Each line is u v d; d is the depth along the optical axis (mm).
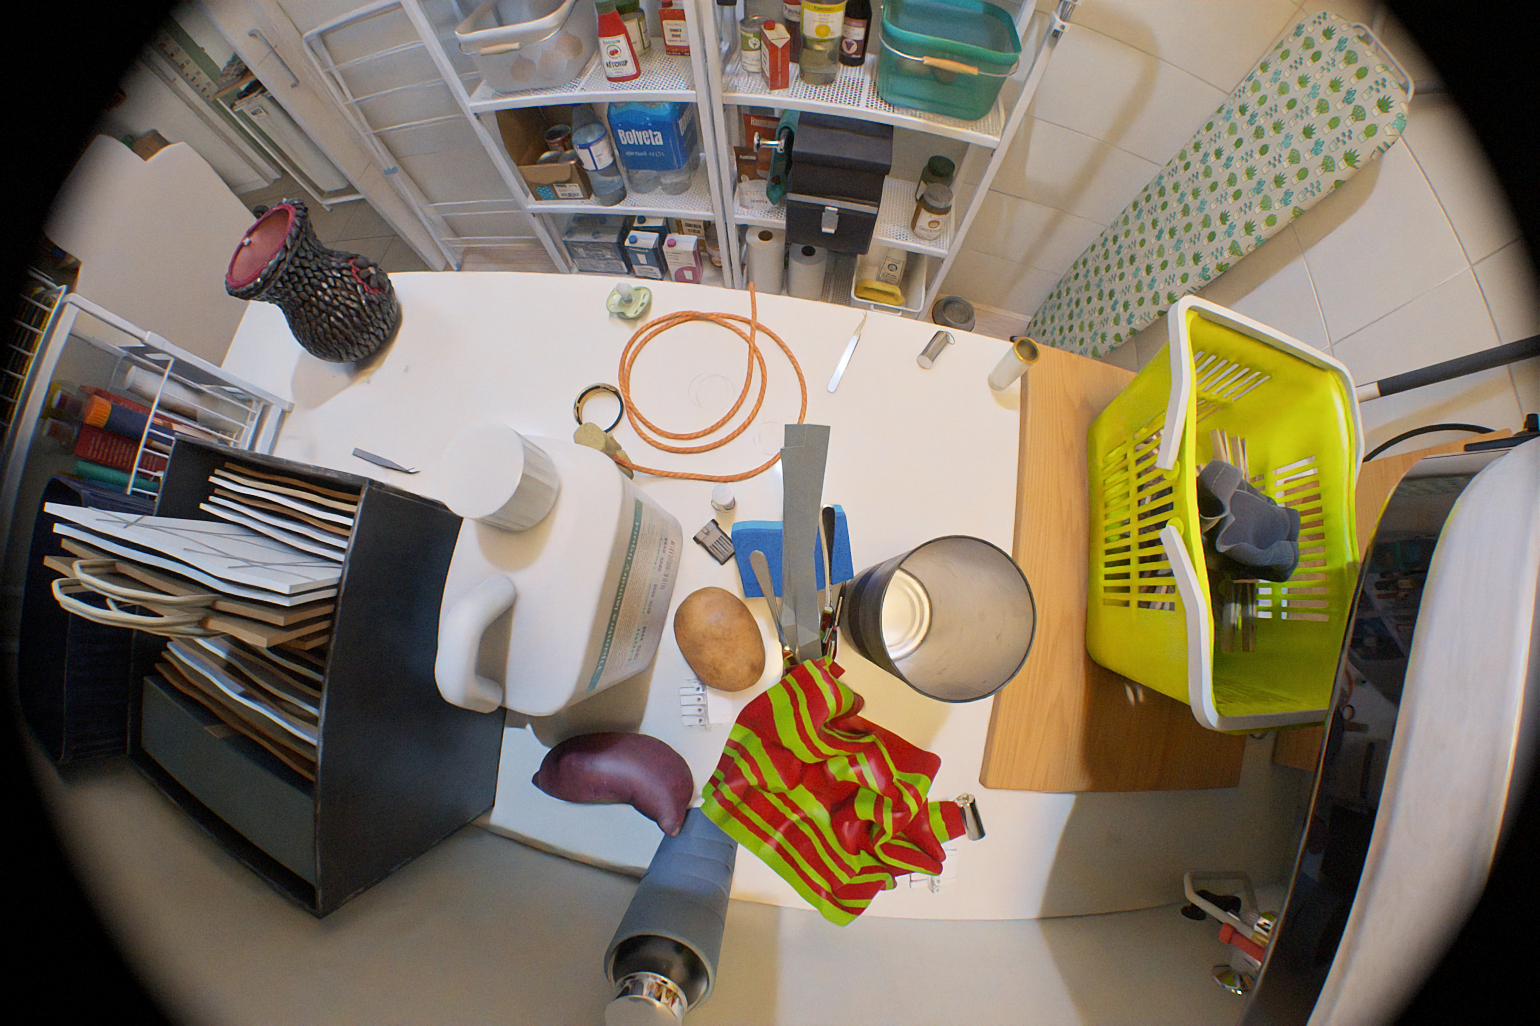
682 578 468
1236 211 550
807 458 362
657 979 199
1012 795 429
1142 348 981
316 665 246
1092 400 490
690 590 466
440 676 206
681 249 1284
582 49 723
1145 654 334
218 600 147
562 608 255
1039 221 1148
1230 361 347
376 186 1140
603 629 287
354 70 775
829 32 633
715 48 646
